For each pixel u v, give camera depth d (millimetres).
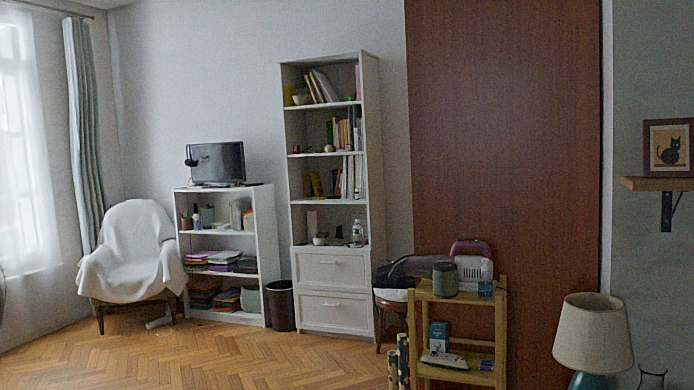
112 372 2830
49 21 3526
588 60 1354
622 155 1195
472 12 1459
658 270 1198
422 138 1575
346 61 3145
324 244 3173
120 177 4180
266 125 3556
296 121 3258
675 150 1085
